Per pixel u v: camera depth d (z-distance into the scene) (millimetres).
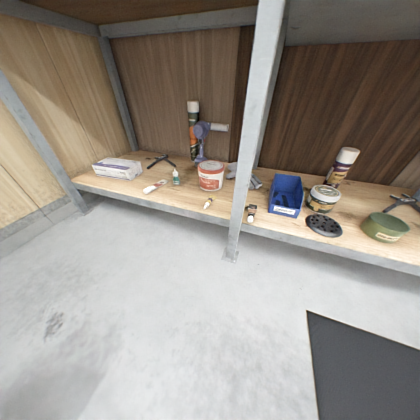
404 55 584
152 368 438
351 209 669
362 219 620
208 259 708
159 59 855
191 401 393
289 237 563
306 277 643
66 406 386
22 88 655
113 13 666
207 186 763
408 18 352
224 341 484
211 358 454
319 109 755
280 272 660
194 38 755
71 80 803
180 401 393
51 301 571
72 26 712
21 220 742
